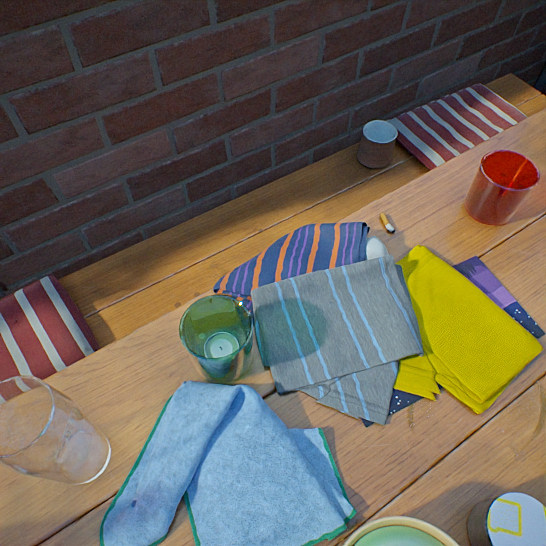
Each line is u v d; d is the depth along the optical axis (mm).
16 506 432
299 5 880
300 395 491
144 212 1047
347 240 567
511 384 498
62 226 944
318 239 586
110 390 493
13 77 690
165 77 830
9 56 667
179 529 422
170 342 524
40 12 648
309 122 1141
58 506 432
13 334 814
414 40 1140
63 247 989
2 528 422
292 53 955
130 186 969
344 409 476
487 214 631
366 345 509
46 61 699
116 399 488
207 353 497
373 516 430
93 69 750
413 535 357
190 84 872
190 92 885
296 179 1072
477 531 399
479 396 474
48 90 732
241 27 844
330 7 924
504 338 515
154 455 446
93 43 719
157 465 436
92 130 828
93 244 1030
